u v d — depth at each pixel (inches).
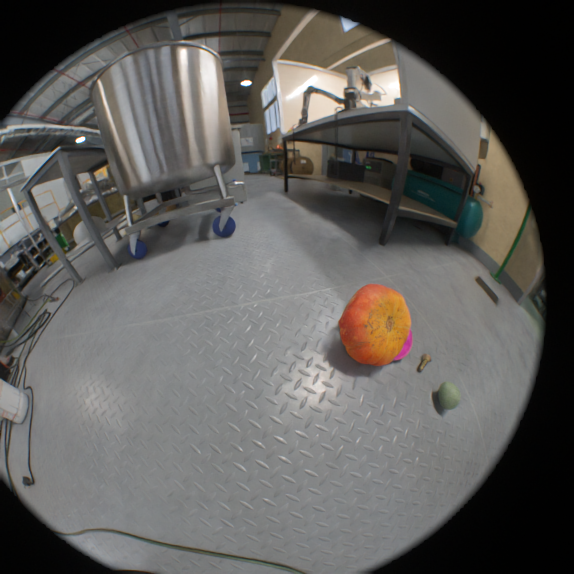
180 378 12.89
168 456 8.01
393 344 8.79
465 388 5.28
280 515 4.41
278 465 7.35
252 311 17.49
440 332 10.79
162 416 10.41
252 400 11.13
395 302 9.10
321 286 18.92
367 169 52.01
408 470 3.78
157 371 13.46
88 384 12.09
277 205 47.79
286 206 46.24
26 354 14.70
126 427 9.38
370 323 9.30
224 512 4.86
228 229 30.75
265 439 8.88
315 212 40.41
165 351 15.01
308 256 23.90
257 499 5.59
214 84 11.48
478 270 15.92
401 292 16.27
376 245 25.34
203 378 12.80
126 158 15.69
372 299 9.65
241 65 78.78
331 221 34.75
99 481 4.84
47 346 16.26
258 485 6.40
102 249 26.67
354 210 42.84
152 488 5.78
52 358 14.43
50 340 17.29
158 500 5.06
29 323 22.55
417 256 21.96
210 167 22.07
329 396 10.33
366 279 18.86
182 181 22.34
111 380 12.67
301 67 19.24
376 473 4.90
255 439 8.96
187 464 7.65
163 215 26.00
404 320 8.83
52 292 32.93
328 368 11.98
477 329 8.19
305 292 18.53
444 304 13.09
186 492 5.94
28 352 14.92
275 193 65.38
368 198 61.45
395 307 9.05
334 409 9.52
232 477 6.97
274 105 121.72
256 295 19.13
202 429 9.71
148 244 37.78
